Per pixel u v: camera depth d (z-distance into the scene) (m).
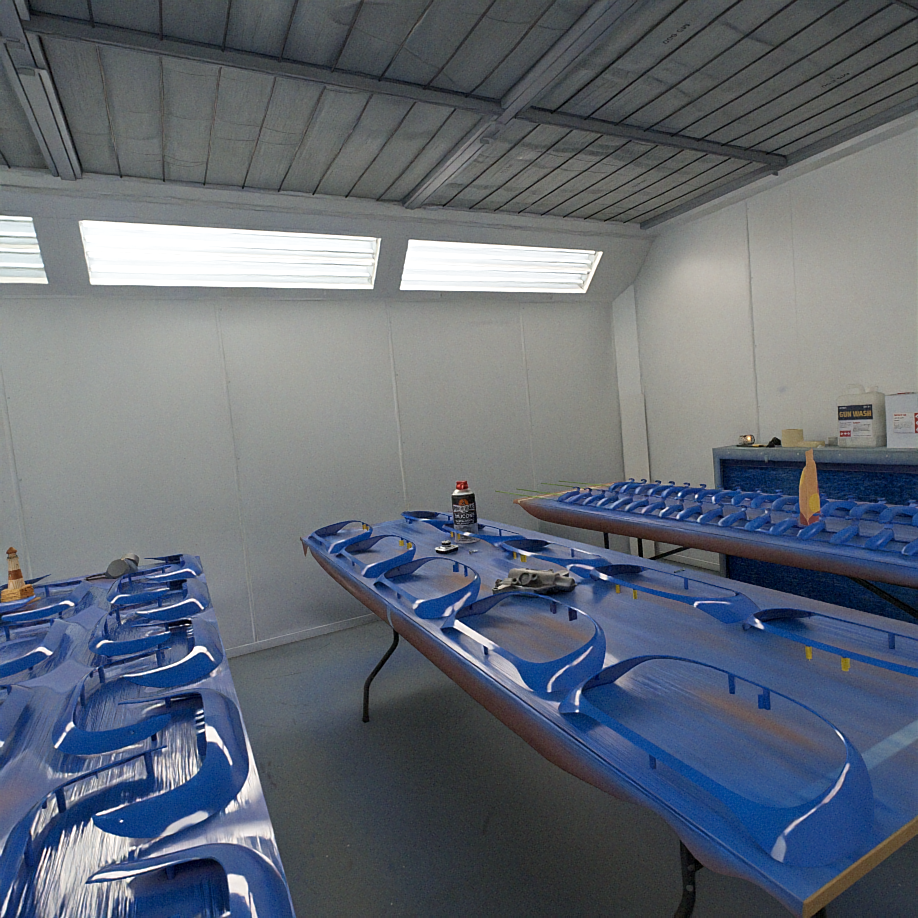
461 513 2.264
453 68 2.030
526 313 4.176
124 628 1.599
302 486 3.472
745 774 0.757
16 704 1.089
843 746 0.796
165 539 3.142
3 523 2.817
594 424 4.483
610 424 4.556
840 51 2.145
